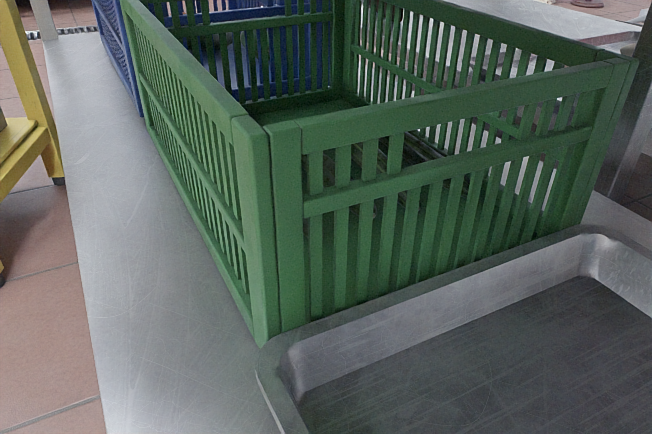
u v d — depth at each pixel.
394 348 0.436
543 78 0.387
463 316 0.465
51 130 0.995
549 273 0.505
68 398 0.630
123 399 0.400
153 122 0.752
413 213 0.407
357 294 0.428
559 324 0.468
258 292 0.374
